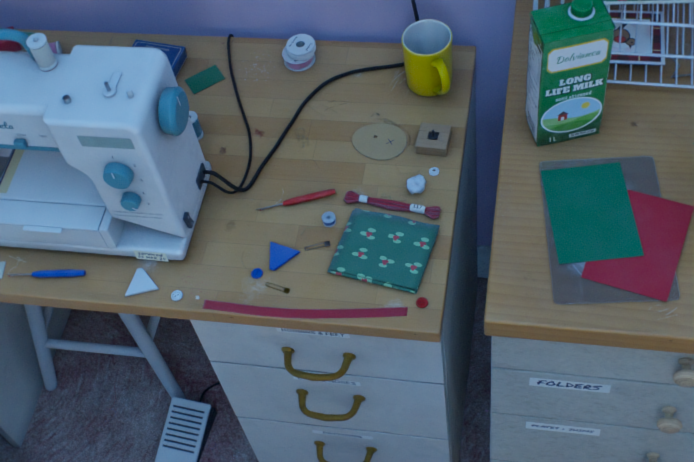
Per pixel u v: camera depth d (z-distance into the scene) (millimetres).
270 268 1416
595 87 1251
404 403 1583
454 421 1782
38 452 2126
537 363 1320
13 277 1463
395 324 1347
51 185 1458
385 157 1513
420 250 1399
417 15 1563
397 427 1667
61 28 1806
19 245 1475
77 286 1441
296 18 1689
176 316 1417
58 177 1466
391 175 1495
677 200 1255
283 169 1525
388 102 1580
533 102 1286
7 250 1494
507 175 1307
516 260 1230
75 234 1421
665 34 1420
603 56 1208
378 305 1367
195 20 1733
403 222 1430
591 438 1487
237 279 1417
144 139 1258
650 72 1382
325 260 1419
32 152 1500
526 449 1560
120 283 1436
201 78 1655
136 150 1269
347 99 1593
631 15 1420
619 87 1373
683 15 1335
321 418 1576
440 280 1379
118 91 1267
